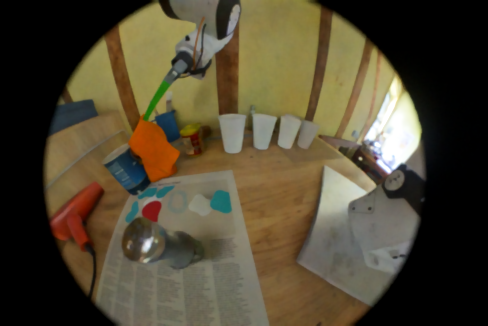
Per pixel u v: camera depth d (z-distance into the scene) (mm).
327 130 586
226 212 159
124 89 198
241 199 178
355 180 199
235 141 264
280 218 147
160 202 166
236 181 211
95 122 143
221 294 67
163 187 196
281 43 191
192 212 156
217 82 324
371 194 78
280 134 311
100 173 195
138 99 269
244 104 427
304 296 52
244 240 124
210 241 122
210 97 376
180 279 76
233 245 119
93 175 160
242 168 242
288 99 417
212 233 132
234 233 132
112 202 145
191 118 430
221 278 84
